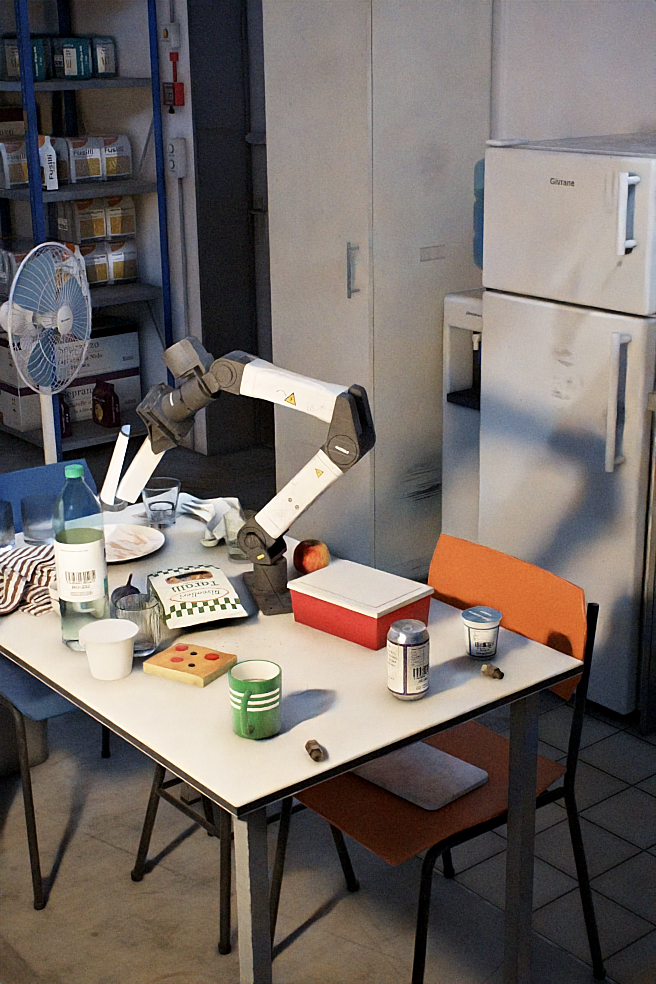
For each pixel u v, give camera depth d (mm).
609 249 3362
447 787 2486
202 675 2256
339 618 2418
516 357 3677
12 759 3472
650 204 3243
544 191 3483
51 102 6513
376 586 2453
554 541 3708
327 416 2443
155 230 6044
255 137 5734
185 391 2536
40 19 6434
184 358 2518
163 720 2150
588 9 4012
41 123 6628
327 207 4312
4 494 3163
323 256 4377
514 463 3764
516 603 2616
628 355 3383
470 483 4320
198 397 2525
